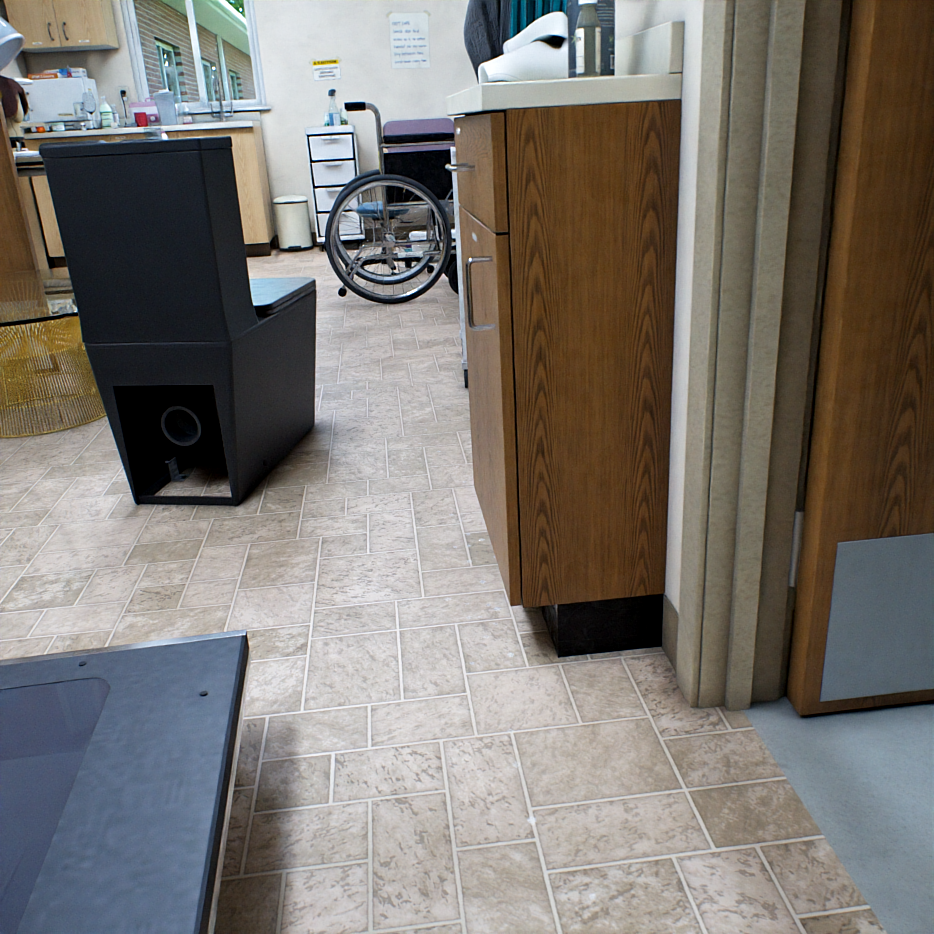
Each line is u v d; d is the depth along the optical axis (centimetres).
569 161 113.9
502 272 118.3
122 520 202.3
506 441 127.1
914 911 94.0
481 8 190.8
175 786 92.5
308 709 132.5
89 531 197.6
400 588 165.6
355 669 141.6
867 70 93.1
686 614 125.8
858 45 94.3
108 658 116.2
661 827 106.9
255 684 139.2
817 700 123.0
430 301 432.6
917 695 124.6
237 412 199.0
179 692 108.2
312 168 608.2
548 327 121.5
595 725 125.4
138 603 165.6
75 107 576.3
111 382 198.4
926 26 92.1
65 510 209.7
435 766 119.2
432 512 197.3
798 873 99.4
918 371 106.4
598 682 134.9
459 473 218.3
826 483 110.6
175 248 184.3
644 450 129.9
